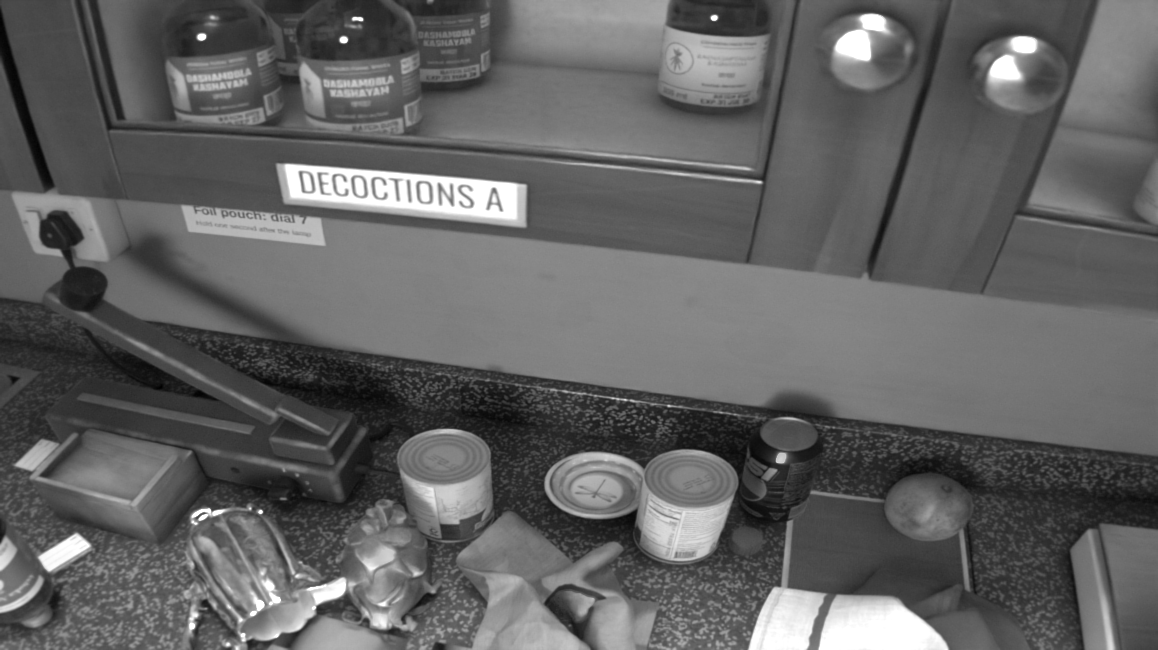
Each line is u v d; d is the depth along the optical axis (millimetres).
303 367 896
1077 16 264
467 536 745
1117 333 673
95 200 774
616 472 817
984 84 265
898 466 818
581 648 601
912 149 318
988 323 698
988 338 709
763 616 677
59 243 779
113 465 732
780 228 358
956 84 295
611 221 374
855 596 674
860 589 690
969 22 277
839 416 812
